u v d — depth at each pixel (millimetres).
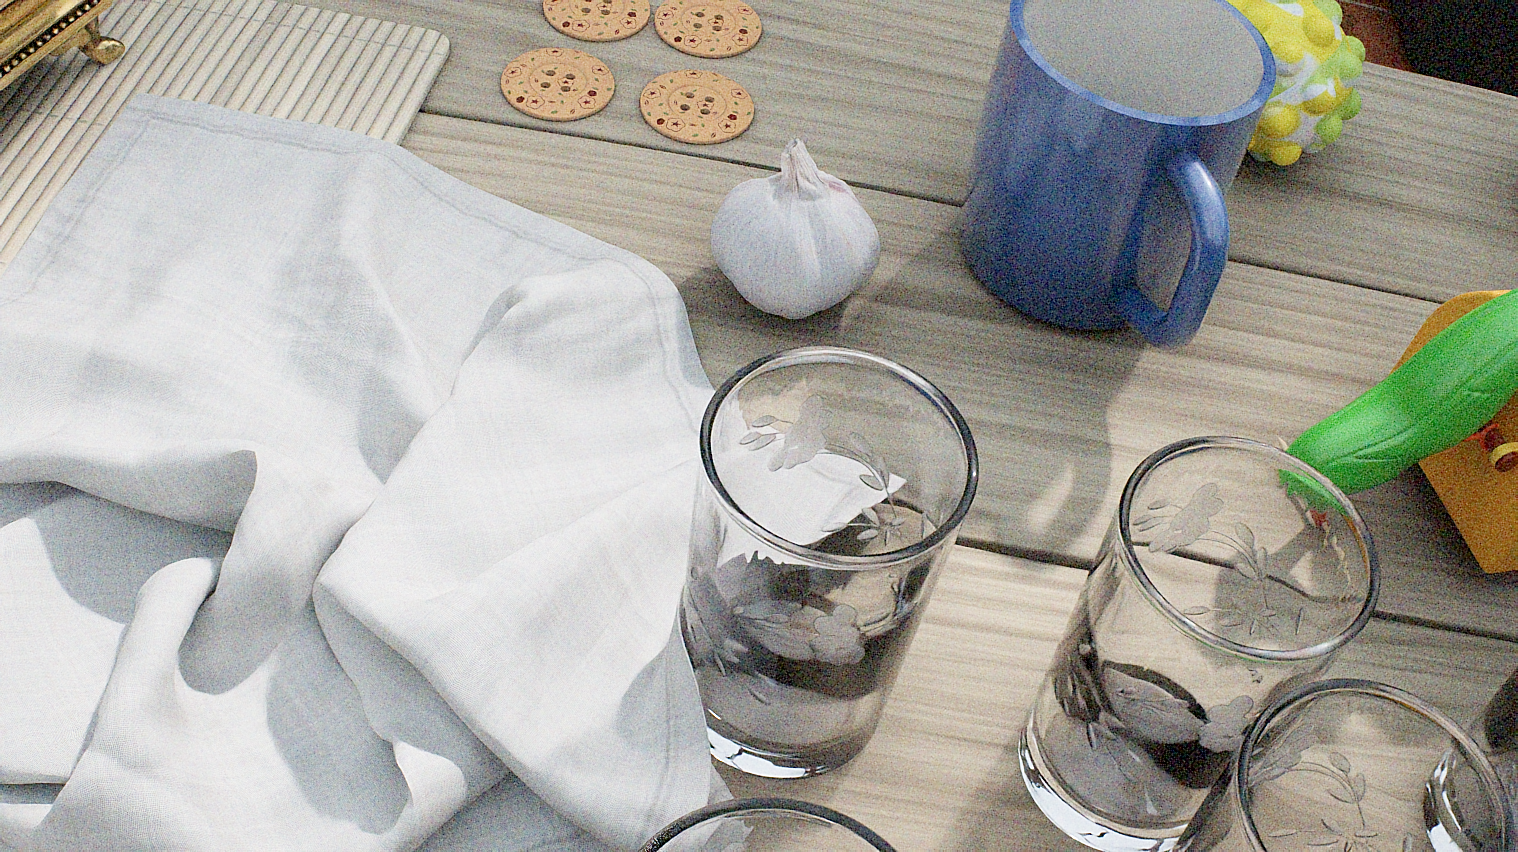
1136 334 528
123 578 411
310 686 397
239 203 505
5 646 374
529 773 371
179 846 347
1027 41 466
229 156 519
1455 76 1968
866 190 556
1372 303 555
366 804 381
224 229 497
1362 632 460
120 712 350
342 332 462
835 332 510
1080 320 517
